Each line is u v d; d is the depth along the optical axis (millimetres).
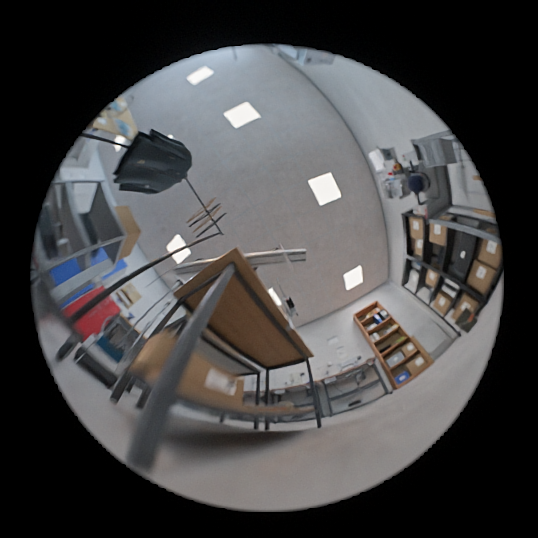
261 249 2549
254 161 1675
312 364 2470
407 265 1654
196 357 324
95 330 679
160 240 2362
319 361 2440
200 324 290
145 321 1965
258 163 1698
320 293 3080
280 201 2077
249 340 1043
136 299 1939
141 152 288
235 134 1339
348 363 1780
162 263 2669
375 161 733
